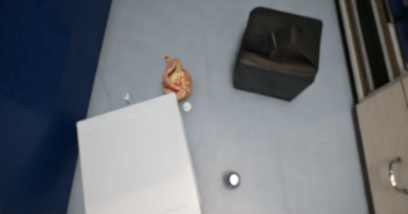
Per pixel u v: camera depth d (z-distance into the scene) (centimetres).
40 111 85.1
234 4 133.7
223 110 117.2
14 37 72.0
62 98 96.9
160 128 98.2
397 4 93.6
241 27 129.7
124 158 95.1
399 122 82.7
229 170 109.5
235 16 131.6
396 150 84.2
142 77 122.6
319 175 108.2
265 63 87.5
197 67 123.6
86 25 110.6
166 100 101.2
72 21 99.9
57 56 91.7
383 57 102.8
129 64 124.7
